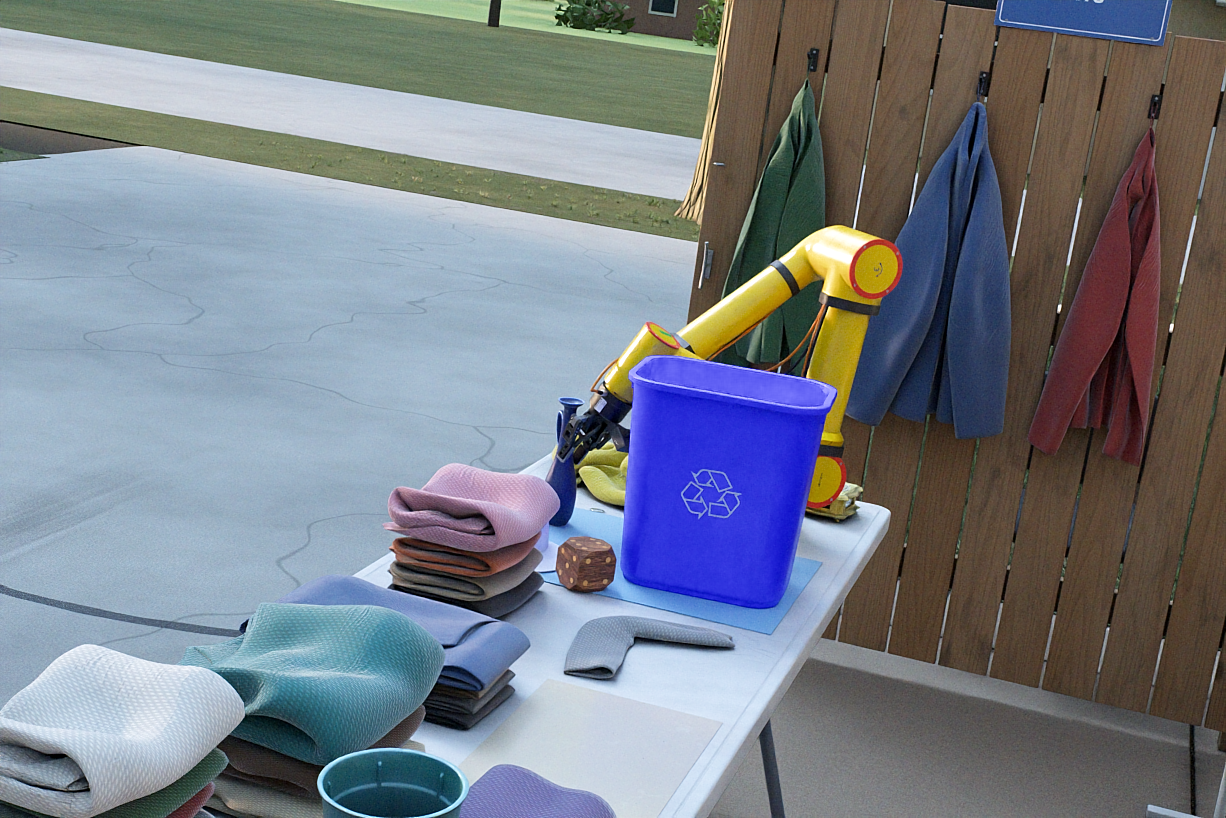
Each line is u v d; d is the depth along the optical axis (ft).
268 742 6.742
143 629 14.817
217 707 6.218
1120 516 15.140
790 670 9.272
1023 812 13.561
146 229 34.144
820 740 14.385
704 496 9.931
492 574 9.357
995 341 14.701
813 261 11.221
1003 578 15.554
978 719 15.275
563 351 28.104
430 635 7.427
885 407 15.091
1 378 22.052
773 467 9.794
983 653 15.735
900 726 14.893
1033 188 14.863
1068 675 15.534
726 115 15.560
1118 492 15.108
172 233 34.092
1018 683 15.688
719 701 8.685
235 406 22.201
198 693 6.196
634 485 10.056
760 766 13.742
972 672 15.799
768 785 11.625
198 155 46.380
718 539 9.976
